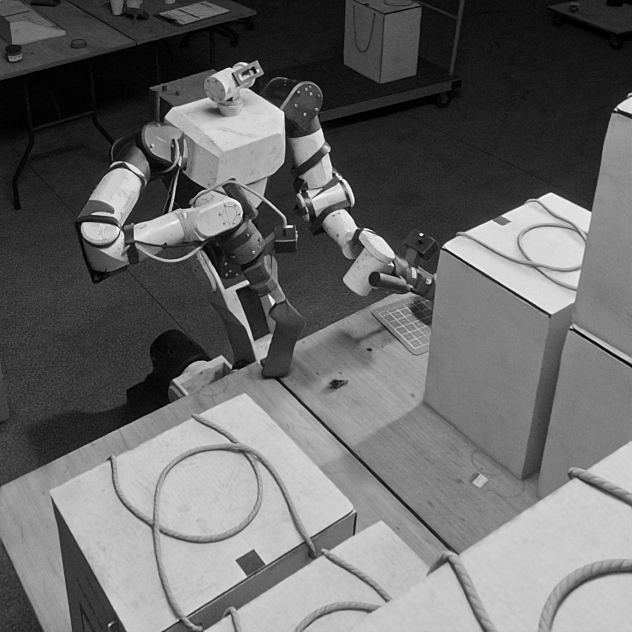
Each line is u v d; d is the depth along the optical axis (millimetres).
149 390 2597
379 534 1085
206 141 1872
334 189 2089
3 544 1558
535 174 4016
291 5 6483
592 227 1351
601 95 4769
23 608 2169
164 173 1884
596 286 1372
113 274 1705
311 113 2047
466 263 1608
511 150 4240
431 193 3906
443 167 4118
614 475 670
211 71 2148
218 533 1098
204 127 1892
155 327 3142
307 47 5663
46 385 2895
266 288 1743
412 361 1937
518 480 1629
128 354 3016
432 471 1658
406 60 4605
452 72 4637
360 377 1899
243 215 1774
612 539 619
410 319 2066
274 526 1103
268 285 1743
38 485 1673
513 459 1627
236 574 1044
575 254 1607
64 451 2630
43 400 2832
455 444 1715
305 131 2066
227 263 2097
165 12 4169
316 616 986
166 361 2517
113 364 2973
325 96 4476
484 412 1663
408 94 4508
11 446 2658
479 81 5025
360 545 1072
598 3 5782
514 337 1544
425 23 5976
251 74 1922
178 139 1878
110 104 4979
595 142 4274
